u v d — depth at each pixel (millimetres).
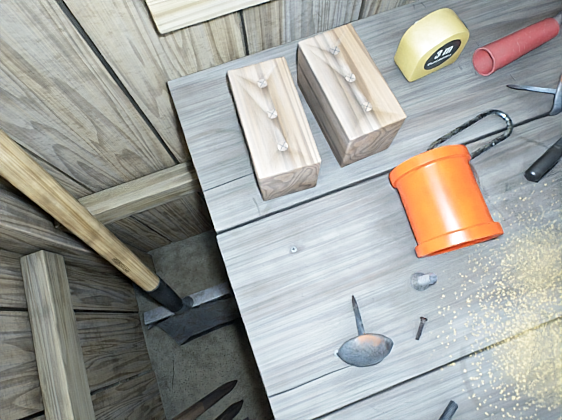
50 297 681
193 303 934
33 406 608
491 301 367
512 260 378
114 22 407
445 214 322
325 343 359
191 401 1142
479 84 438
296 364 354
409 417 339
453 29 381
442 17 385
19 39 386
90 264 913
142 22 420
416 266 378
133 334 1079
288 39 532
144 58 469
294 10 485
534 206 394
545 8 468
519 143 415
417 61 399
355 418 340
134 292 1198
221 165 414
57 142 558
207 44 485
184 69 512
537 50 450
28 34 385
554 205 394
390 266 379
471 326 361
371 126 346
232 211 399
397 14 469
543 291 369
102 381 833
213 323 1190
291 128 347
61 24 387
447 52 408
